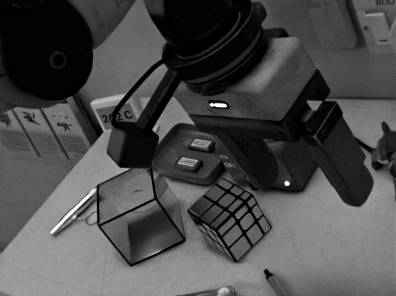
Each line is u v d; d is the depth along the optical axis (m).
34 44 0.277
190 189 0.775
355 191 0.418
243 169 0.483
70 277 0.749
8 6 0.255
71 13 0.285
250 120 0.392
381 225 0.595
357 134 0.711
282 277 0.602
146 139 0.365
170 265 0.686
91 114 1.175
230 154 0.475
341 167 0.400
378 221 0.601
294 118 0.377
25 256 0.826
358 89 0.753
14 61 0.273
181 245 0.703
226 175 0.763
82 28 0.291
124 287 0.693
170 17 0.356
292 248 0.625
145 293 0.671
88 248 0.777
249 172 0.483
